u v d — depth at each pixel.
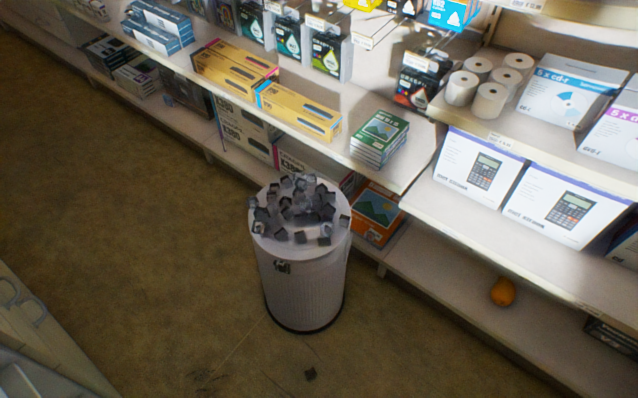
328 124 1.345
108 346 1.577
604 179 0.860
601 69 0.871
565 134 0.934
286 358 1.516
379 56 1.442
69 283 1.753
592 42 1.018
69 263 1.814
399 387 1.439
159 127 2.350
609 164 0.873
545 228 1.187
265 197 1.274
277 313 1.523
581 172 0.879
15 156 2.249
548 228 1.181
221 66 1.578
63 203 2.028
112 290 1.722
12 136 2.351
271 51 1.765
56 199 2.046
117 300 1.693
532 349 1.352
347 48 1.212
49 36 2.704
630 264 1.120
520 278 1.504
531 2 0.768
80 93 2.578
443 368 1.472
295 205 1.215
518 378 1.447
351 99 1.540
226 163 1.971
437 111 1.016
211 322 1.614
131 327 1.619
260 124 1.718
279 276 1.247
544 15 0.767
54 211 2.000
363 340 1.544
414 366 1.480
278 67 1.690
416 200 1.303
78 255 1.837
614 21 0.720
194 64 1.655
